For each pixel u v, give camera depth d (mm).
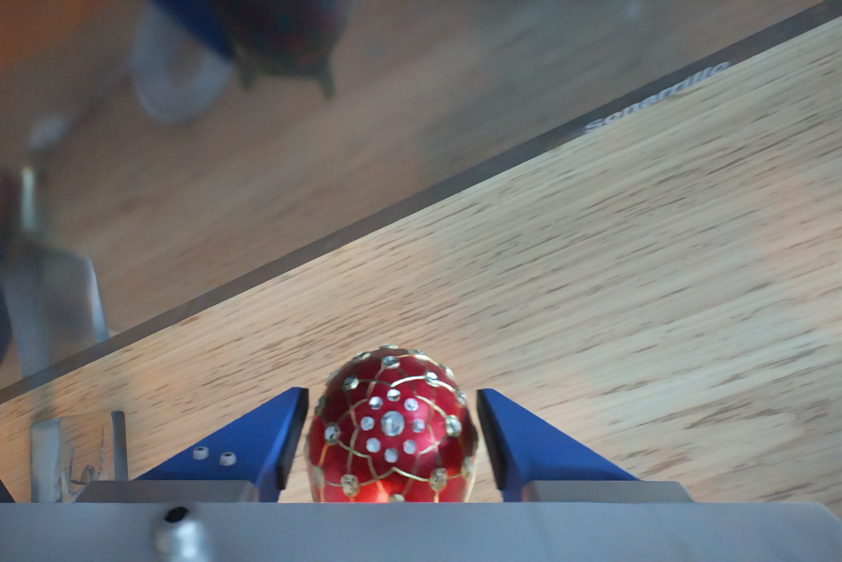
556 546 66
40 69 79
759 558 65
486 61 115
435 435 117
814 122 209
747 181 214
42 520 68
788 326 204
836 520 72
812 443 198
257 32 86
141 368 298
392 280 257
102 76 84
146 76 87
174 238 144
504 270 241
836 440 196
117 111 93
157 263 155
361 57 100
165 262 156
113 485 89
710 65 154
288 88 102
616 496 89
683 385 213
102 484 89
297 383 267
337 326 263
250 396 275
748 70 218
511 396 234
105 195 115
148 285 168
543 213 238
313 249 187
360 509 72
